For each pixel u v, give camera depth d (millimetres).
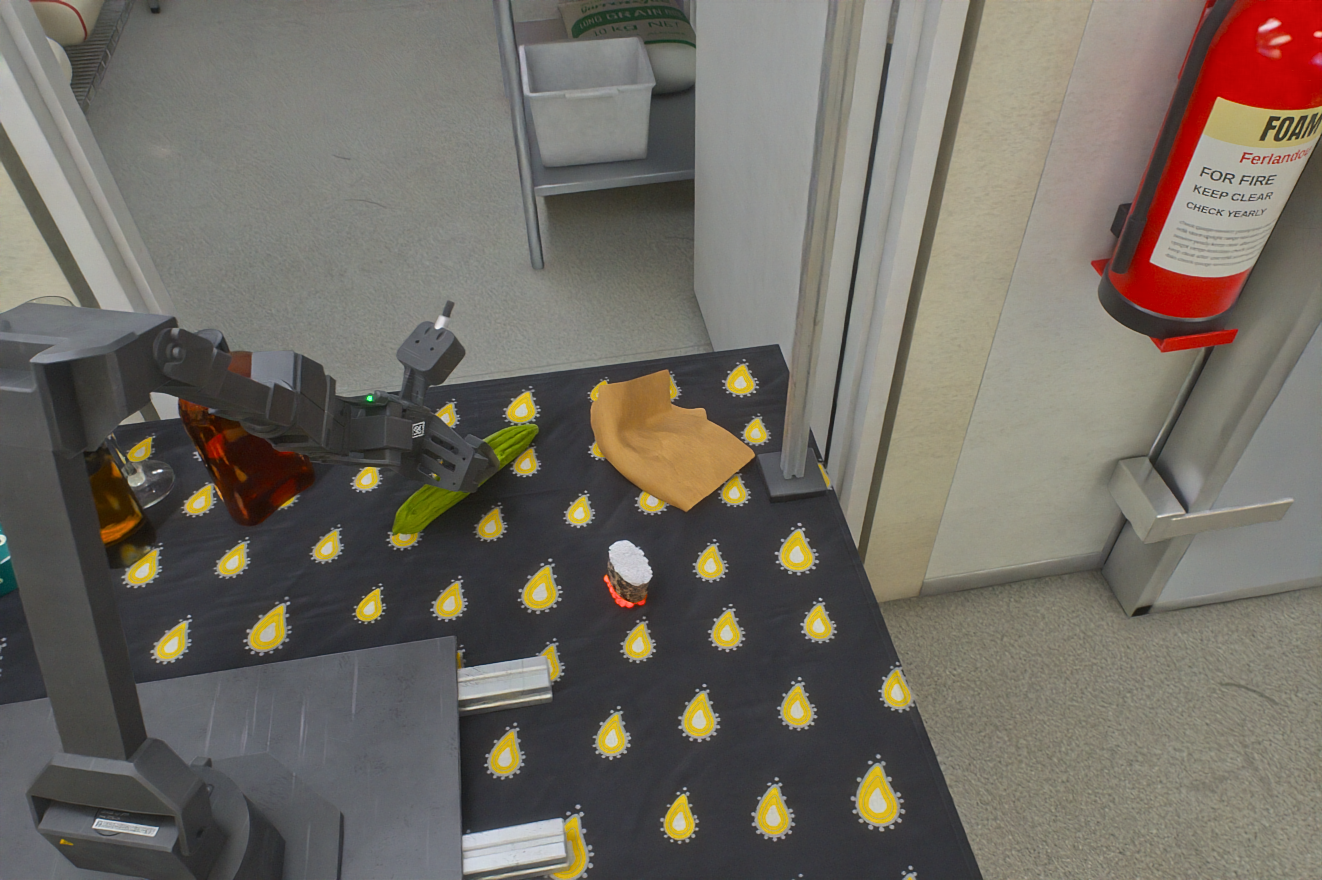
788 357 1630
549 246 2599
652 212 2697
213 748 816
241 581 974
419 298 2460
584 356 2302
